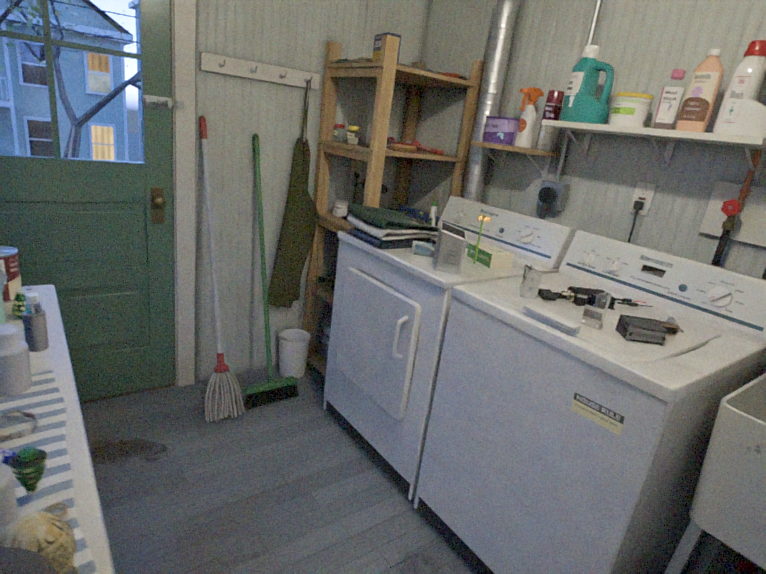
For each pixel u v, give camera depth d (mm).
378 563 1597
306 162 2416
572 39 1928
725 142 1394
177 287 2260
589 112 1716
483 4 2268
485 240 2150
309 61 2287
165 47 1933
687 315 1500
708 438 1305
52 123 1807
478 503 1523
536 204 2081
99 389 2229
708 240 1606
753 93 1354
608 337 1239
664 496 1240
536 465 1327
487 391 1449
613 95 1816
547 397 1278
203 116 2081
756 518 1085
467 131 2341
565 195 1999
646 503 1165
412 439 1787
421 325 1686
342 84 2423
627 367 1096
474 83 2267
